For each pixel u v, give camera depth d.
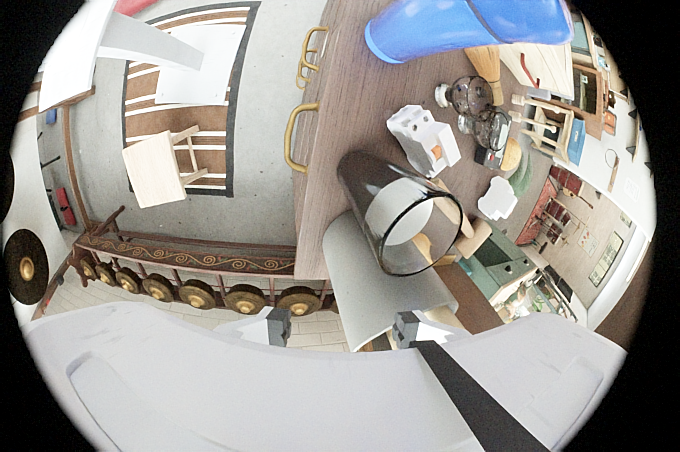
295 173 0.579
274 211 1.126
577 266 1.452
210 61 0.566
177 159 0.800
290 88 0.765
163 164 0.537
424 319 0.078
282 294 0.766
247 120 0.808
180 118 0.688
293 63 0.693
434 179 0.252
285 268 0.770
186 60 0.431
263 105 0.785
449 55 0.155
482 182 0.290
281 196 1.082
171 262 0.610
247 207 1.072
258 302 0.720
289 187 1.062
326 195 0.245
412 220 0.150
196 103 0.676
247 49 0.597
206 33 0.463
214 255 0.724
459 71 0.169
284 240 1.260
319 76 0.291
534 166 1.419
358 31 0.135
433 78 0.175
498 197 0.271
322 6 0.517
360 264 0.185
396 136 0.207
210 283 0.996
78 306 0.327
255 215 1.113
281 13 0.511
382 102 0.189
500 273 0.757
